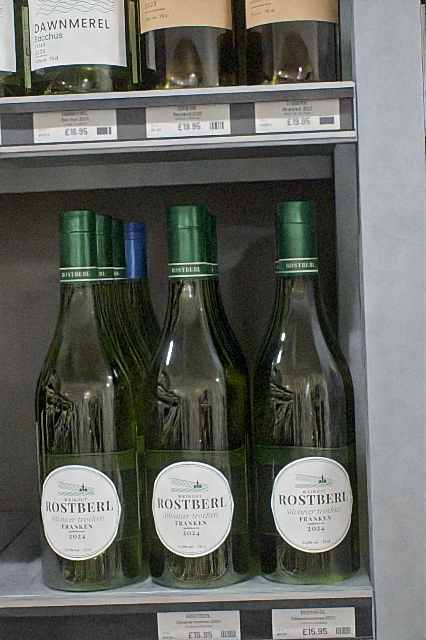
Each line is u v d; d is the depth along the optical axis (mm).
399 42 960
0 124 974
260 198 1377
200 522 993
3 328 1395
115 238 1196
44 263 1390
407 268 966
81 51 984
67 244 1017
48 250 1390
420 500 972
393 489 972
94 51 986
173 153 1247
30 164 1302
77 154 974
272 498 1003
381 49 960
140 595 986
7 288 1393
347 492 1003
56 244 1389
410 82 960
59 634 988
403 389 969
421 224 964
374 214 965
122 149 972
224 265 1382
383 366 969
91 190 1385
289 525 995
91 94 965
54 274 1390
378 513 973
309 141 965
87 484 996
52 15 987
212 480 994
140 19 1003
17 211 1390
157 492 1005
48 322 1393
